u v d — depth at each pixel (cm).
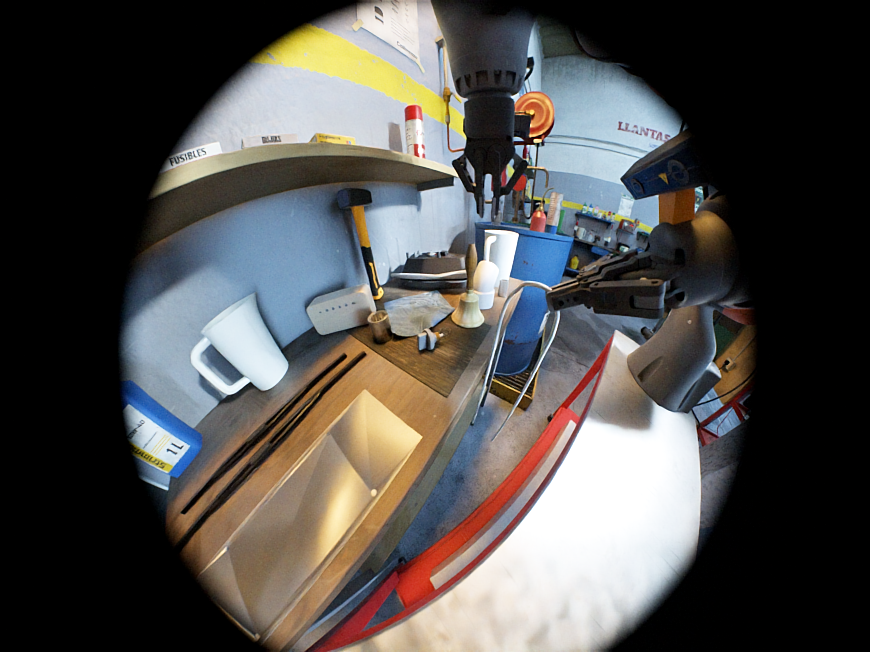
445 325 36.6
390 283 59.4
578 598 7.8
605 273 9.9
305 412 21.3
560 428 74.1
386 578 32.8
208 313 17.4
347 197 27.6
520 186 99.3
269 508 11.2
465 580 12.9
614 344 43.0
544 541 14.8
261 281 26.1
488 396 118.2
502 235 40.3
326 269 39.8
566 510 17.1
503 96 9.6
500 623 8.3
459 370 27.1
